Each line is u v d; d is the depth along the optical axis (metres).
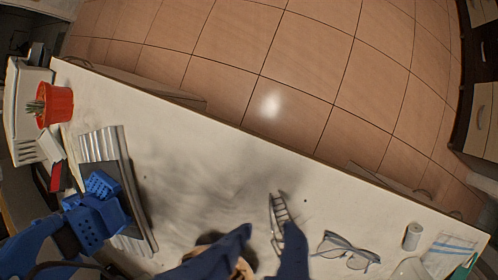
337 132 0.864
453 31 0.543
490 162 0.281
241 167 0.212
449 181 0.720
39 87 0.196
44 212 0.340
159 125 0.225
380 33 0.731
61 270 0.070
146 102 0.225
